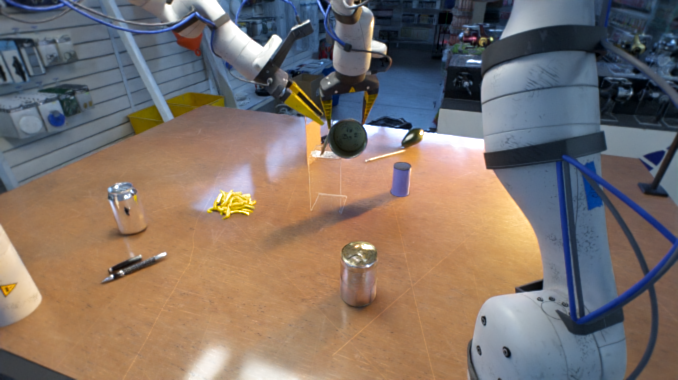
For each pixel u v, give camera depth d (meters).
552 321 0.305
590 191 0.295
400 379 0.604
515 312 0.312
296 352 0.646
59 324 0.699
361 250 0.724
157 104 2.464
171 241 0.915
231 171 1.242
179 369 0.619
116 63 2.698
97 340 0.668
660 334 0.685
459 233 0.946
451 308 0.733
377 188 1.146
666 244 0.913
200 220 0.993
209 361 0.632
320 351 0.648
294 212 1.028
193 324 0.698
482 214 1.022
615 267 0.840
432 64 6.921
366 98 0.819
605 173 1.237
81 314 0.719
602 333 0.301
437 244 0.907
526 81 0.295
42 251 0.882
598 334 0.301
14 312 0.697
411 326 0.695
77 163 1.290
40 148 2.312
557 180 0.285
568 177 0.282
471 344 0.402
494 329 0.322
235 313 0.720
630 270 0.831
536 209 0.322
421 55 7.701
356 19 0.624
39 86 2.248
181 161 1.307
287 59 5.135
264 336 0.675
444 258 0.862
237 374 0.611
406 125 2.251
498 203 1.072
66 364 0.628
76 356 0.641
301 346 0.657
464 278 0.806
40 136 2.300
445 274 0.816
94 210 1.034
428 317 0.713
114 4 2.297
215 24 0.715
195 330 0.686
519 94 0.299
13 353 0.650
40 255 0.869
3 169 2.153
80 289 0.776
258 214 1.019
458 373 0.614
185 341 0.666
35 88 2.235
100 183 1.168
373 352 0.647
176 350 0.650
